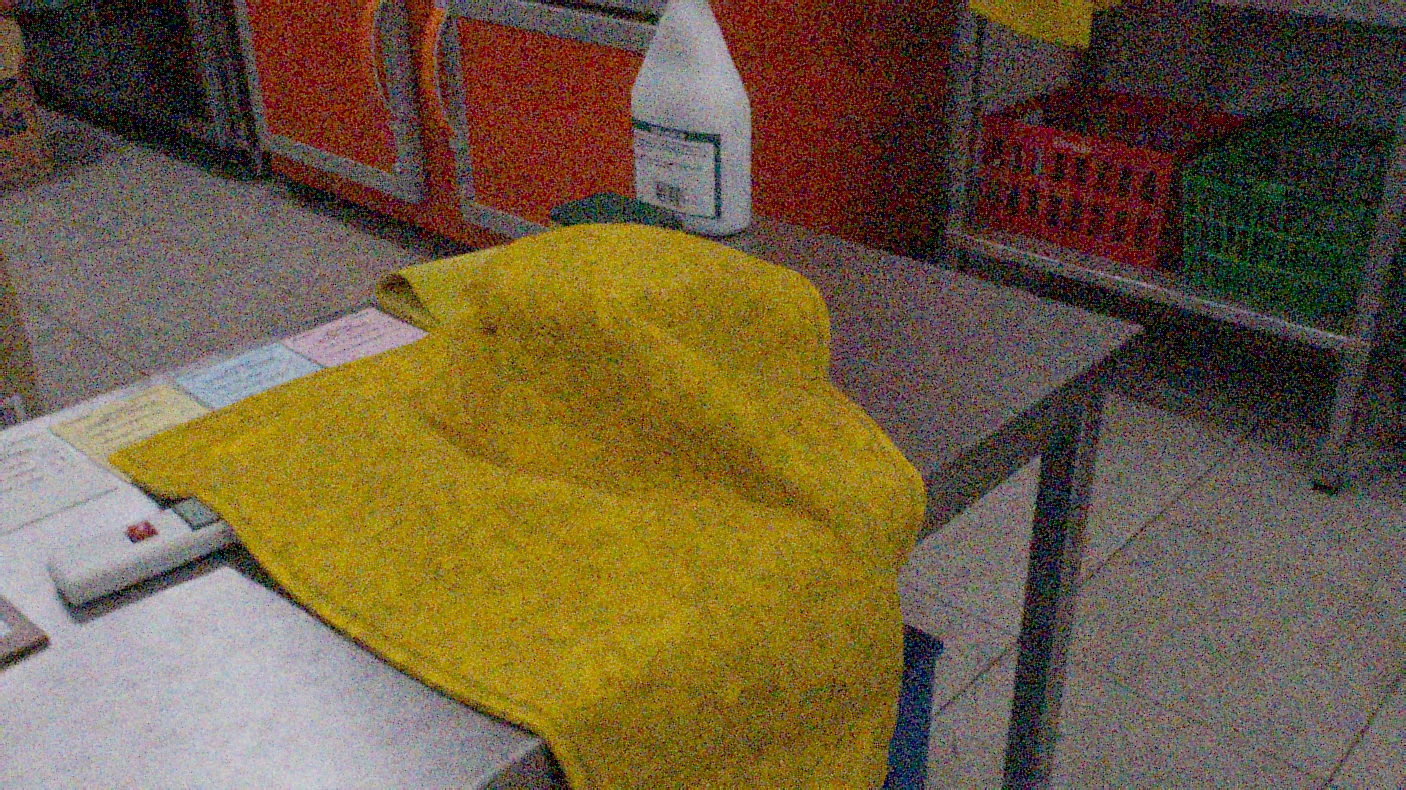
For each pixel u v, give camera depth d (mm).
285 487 693
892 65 2591
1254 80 2366
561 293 675
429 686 576
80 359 2595
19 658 598
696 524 639
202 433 773
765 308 737
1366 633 1764
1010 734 1057
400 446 685
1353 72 2247
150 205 3409
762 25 2269
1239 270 2190
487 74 2595
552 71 2458
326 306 2804
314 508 683
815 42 2391
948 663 1725
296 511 678
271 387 824
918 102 2698
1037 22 2062
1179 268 2215
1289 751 1568
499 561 620
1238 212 2037
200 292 2887
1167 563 1915
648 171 1064
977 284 962
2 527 695
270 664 591
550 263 715
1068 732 1604
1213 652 1734
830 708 660
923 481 725
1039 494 952
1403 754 1561
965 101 2272
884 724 694
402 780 525
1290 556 1924
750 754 638
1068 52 2593
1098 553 1940
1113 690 1671
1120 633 1773
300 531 666
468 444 740
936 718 1631
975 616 1814
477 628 601
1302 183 2372
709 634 604
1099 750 1576
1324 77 2283
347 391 810
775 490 658
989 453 775
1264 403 2342
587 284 671
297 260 3046
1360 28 2215
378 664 590
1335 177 2277
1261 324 2045
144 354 2610
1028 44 2646
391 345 886
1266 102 2365
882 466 723
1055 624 985
